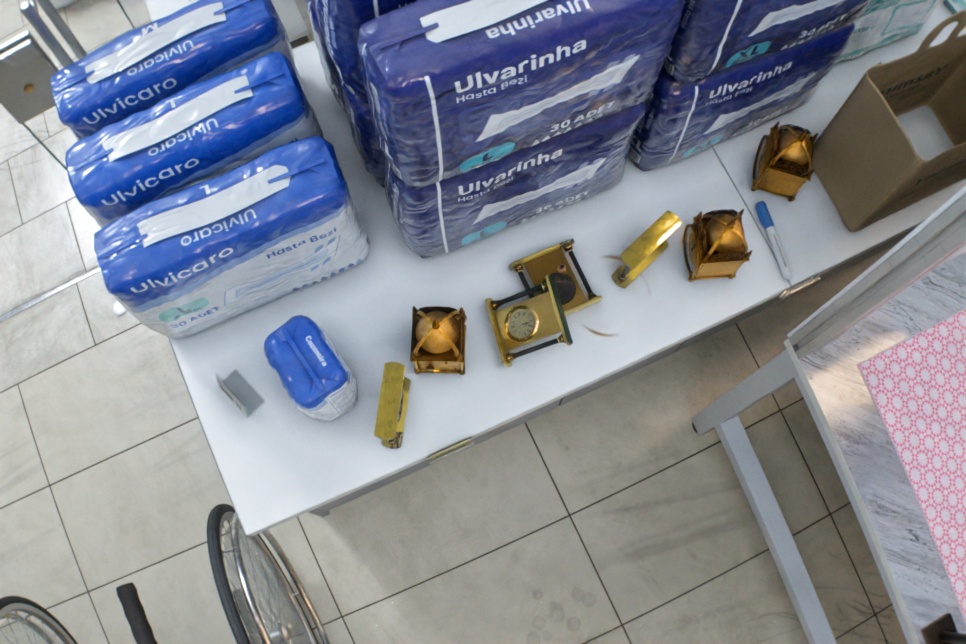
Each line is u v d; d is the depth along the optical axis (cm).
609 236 144.3
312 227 120.6
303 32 240.4
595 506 219.8
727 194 146.1
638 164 145.5
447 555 217.2
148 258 113.7
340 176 117.3
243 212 115.2
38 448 223.7
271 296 136.9
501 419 137.4
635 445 223.3
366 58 91.6
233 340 140.7
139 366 229.0
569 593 214.7
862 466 139.5
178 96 119.5
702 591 214.3
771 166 136.7
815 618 190.5
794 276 142.6
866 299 114.4
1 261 236.7
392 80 89.2
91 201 117.3
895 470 139.3
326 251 129.7
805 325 136.5
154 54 121.3
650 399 226.0
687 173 147.0
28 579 215.2
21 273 235.7
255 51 126.8
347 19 98.0
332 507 210.7
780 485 220.3
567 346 140.1
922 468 139.1
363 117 121.7
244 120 118.6
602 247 143.9
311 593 215.0
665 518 218.8
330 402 126.8
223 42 122.4
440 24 89.9
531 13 90.8
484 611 213.8
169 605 214.1
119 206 121.3
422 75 89.4
